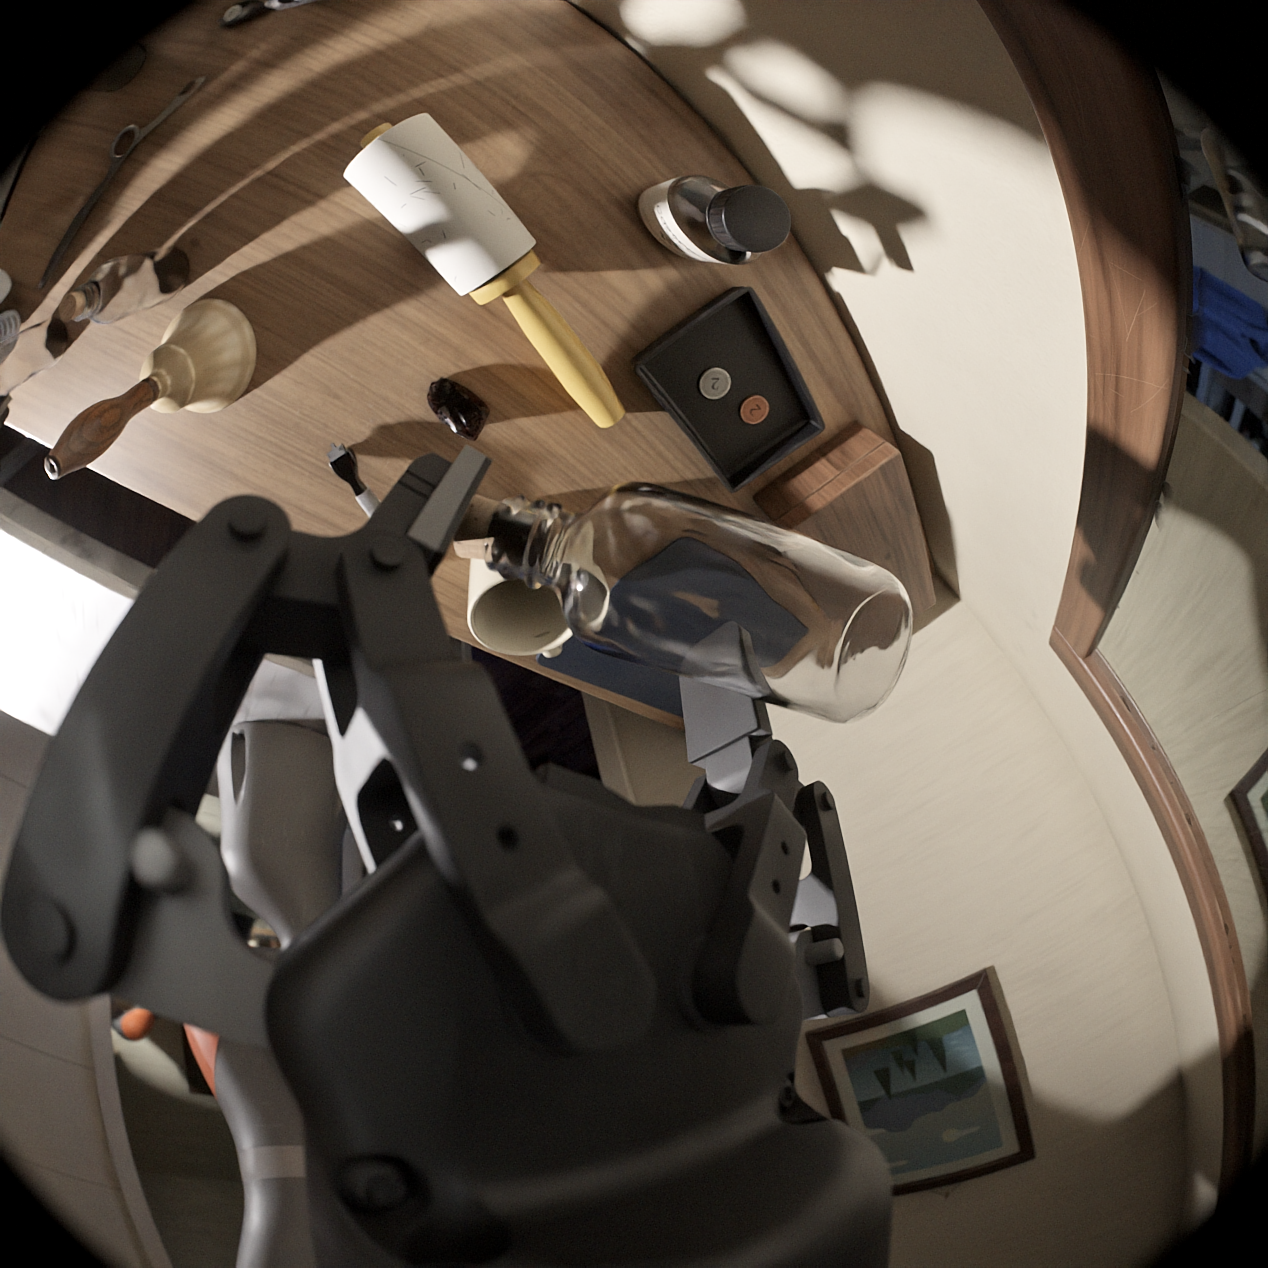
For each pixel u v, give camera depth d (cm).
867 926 45.1
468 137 11.9
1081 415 11.4
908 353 22.0
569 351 22.6
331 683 5.8
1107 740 24.5
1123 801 24.1
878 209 12.1
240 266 12.8
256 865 37.9
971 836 41.0
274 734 45.8
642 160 15.2
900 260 14.5
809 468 34.7
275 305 15.9
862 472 31.1
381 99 7.9
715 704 11.5
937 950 38.3
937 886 41.5
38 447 32.4
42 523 17.5
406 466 28.1
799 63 5.6
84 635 25.9
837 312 25.0
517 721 216.8
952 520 36.5
